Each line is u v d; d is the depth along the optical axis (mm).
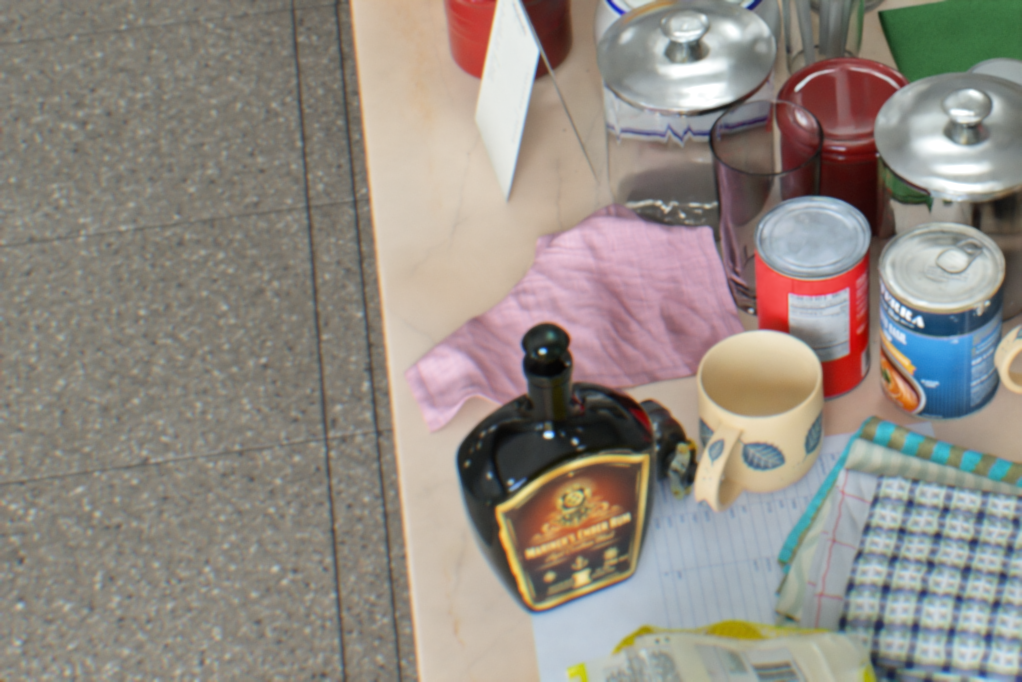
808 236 2124
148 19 4065
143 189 3803
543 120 2406
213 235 3738
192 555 3341
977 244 2135
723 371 2116
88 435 3479
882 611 1984
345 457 3453
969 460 2098
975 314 2095
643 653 1863
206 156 3851
